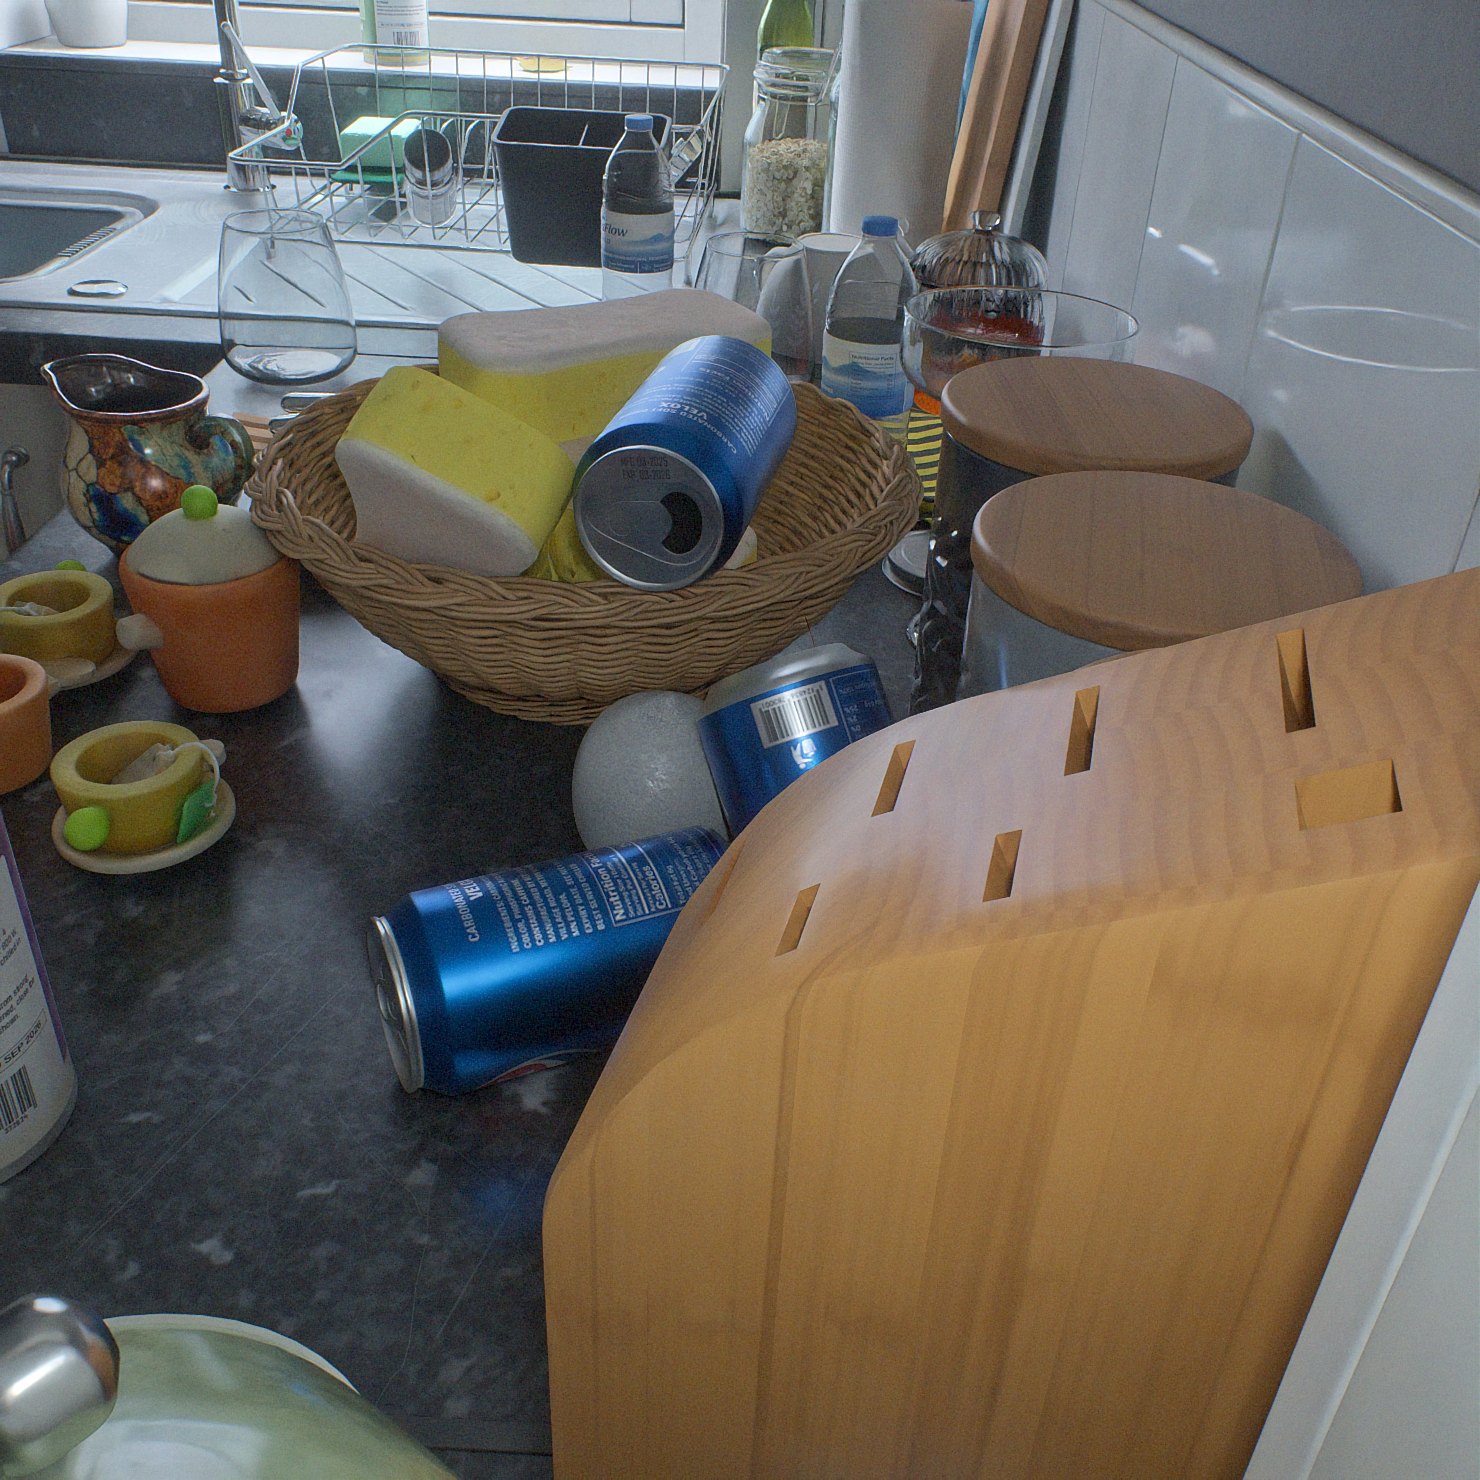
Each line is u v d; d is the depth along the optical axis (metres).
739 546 0.656
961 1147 0.205
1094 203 0.885
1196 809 0.191
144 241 1.312
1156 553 0.436
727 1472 0.262
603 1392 0.260
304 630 0.707
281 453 0.644
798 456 0.739
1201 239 0.653
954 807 0.219
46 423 1.125
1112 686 0.231
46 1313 0.131
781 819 0.254
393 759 0.615
